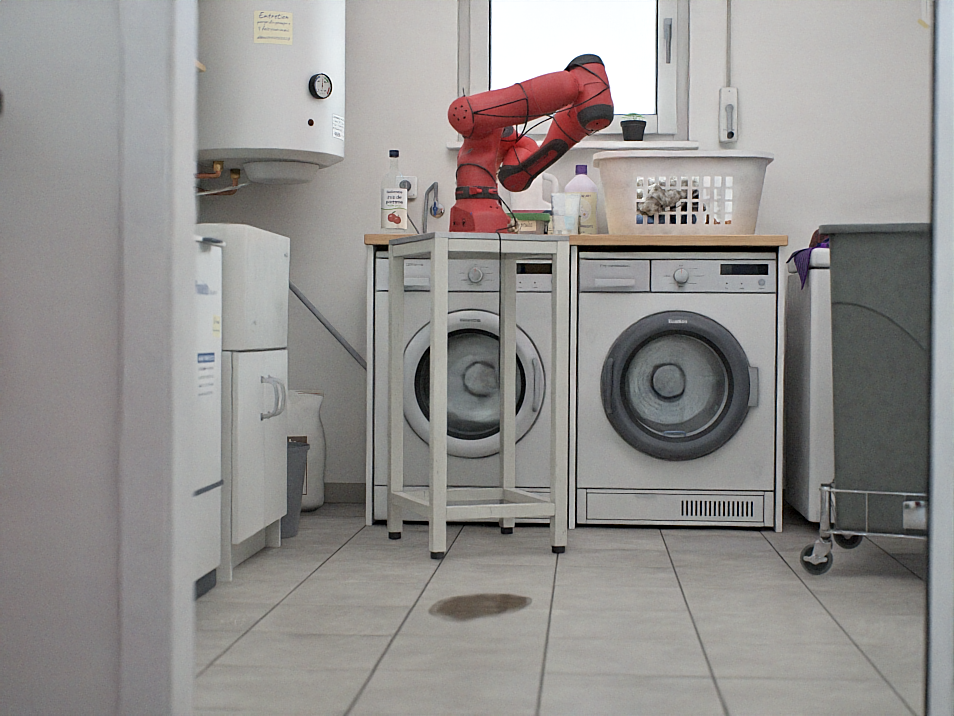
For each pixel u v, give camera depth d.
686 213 4.575
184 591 1.917
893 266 3.614
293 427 4.907
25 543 1.876
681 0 5.136
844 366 3.680
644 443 4.490
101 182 1.862
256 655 2.775
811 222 5.051
